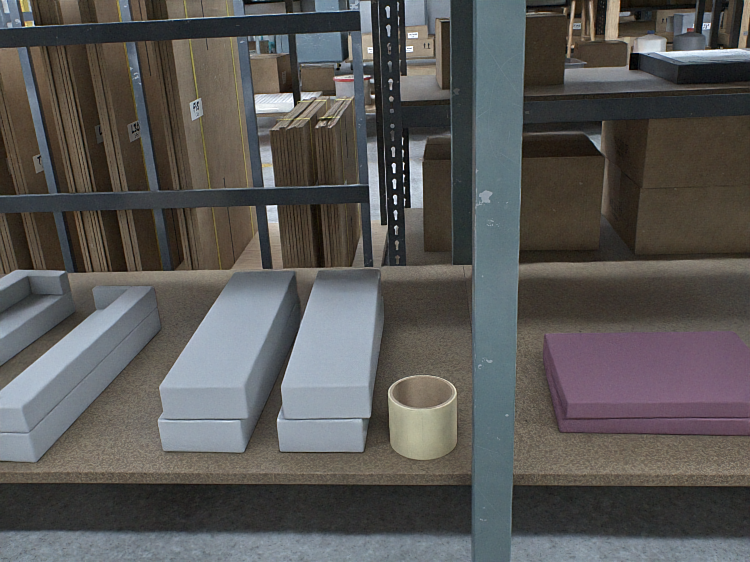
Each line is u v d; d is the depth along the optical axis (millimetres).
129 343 1183
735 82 1654
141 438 980
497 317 741
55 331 1318
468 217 1496
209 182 1769
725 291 1337
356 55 1503
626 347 1048
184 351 994
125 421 1022
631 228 1802
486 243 712
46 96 1782
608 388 945
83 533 1088
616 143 1929
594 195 1780
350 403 897
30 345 1268
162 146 1887
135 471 912
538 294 1366
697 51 1909
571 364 1009
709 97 1590
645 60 1909
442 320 1280
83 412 1050
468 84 1397
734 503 1079
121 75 1644
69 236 1714
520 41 640
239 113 2059
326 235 1731
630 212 1808
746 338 1162
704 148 1674
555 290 1380
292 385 894
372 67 7522
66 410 1004
